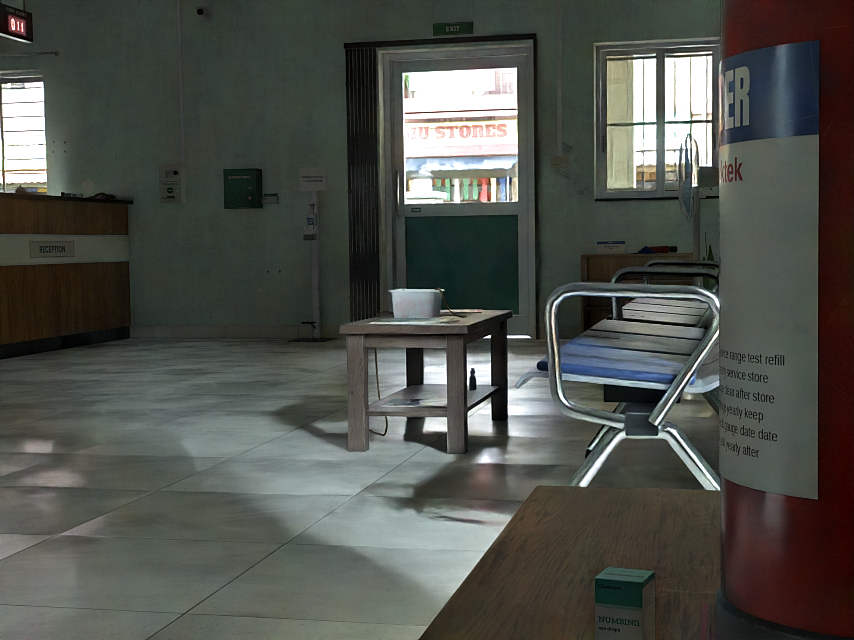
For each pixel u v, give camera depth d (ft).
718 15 30.257
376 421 17.338
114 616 8.367
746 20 1.965
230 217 33.228
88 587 9.089
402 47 31.963
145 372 24.619
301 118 32.648
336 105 32.426
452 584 9.009
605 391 9.687
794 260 1.902
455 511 11.454
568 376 9.263
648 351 10.880
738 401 2.015
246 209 33.119
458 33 31.589
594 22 30.895
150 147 33.597
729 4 2.017
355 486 12.706
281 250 32.978
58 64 34.024
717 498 4.551
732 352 2.032
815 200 1.876
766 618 1.976
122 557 9.950
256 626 8.092
